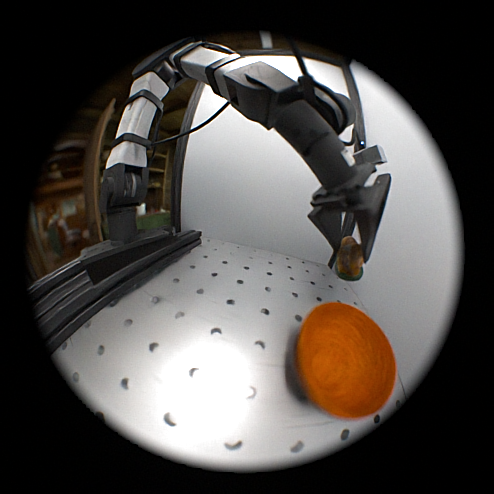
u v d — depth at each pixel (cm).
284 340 10.6
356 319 8.3
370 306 12.9
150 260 16.5
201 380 5.7
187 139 26.4
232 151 26.7
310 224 29.5
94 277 6.8
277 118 7.0
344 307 9.5
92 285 5.9
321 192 11.5
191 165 30.9
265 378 6.6
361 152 7.4
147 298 12.4
